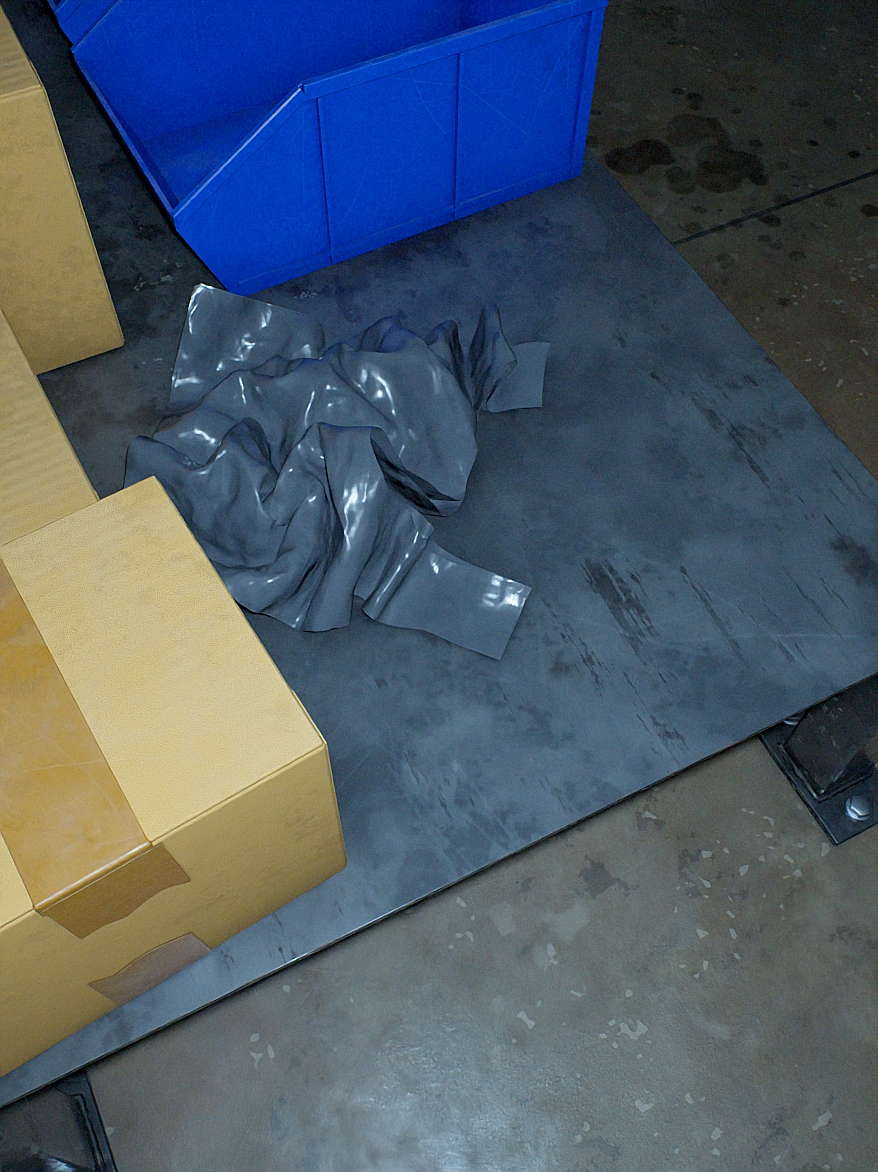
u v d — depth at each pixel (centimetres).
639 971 80.5
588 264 82.6
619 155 127.5
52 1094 68.0
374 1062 77.1
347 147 74.6
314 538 63.9
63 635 47.5
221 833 46.0
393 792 61.0
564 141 84.1
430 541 68.3
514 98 78.5
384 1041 77.8
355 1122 75.1
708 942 81.7
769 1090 76.5
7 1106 58.0
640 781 61.5
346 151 74.9
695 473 72.7
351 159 75.6
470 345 76.8
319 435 64.5
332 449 62.6
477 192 83.7
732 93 133.9
